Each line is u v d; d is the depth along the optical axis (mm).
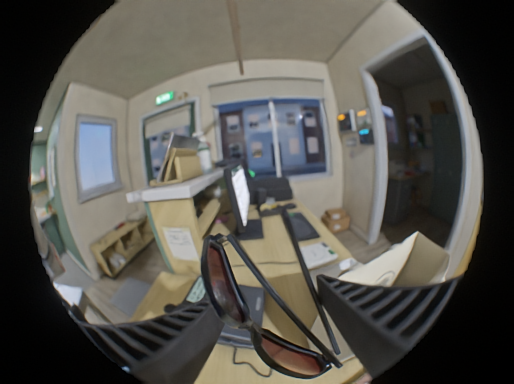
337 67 1347
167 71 1370
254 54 1445
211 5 483
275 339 58
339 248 462
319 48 1215
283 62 1582
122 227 1404
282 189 1111
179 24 612
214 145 1805
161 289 315
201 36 911
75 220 614
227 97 1671
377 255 1056
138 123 1696
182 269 399
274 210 878
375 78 1557
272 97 1672
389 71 1150
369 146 1244
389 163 1508
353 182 1663
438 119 655
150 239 1810
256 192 1006
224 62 1554
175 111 1662
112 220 1319
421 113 1183
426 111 1017
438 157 865
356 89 1178
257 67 1601
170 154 409
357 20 461
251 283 375
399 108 1647
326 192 1941
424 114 1105
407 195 1340
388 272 130
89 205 913
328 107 1714
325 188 1930
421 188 1562
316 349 109
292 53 1418
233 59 1514
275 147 1880
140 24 343
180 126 1723
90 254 719
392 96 1606
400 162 1399
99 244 860
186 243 377
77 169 727
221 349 150
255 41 1161
